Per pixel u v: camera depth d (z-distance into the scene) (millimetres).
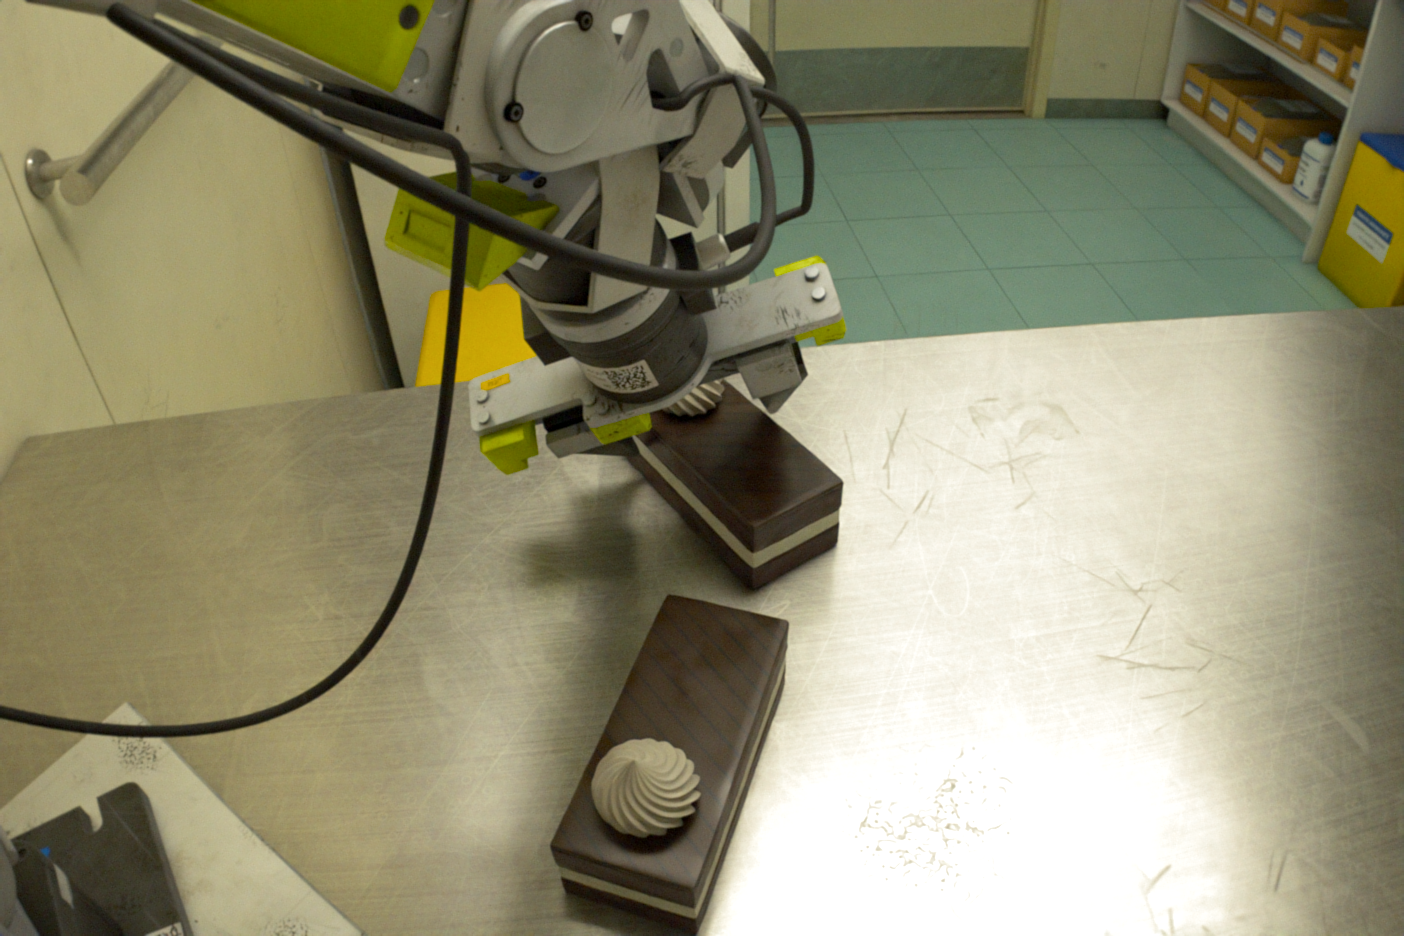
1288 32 2441
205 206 902
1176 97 3087
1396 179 2054
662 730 352
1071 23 2941
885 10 2917
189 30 858
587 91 260
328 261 1354
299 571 469
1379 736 374
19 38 553
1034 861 348
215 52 170
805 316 394
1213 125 2904
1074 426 538
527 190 305
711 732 351
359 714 406
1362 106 2129
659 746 327
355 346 1477
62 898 265
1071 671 413
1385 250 2140
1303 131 2669
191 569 470
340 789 378
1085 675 411
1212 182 2819
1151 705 397
